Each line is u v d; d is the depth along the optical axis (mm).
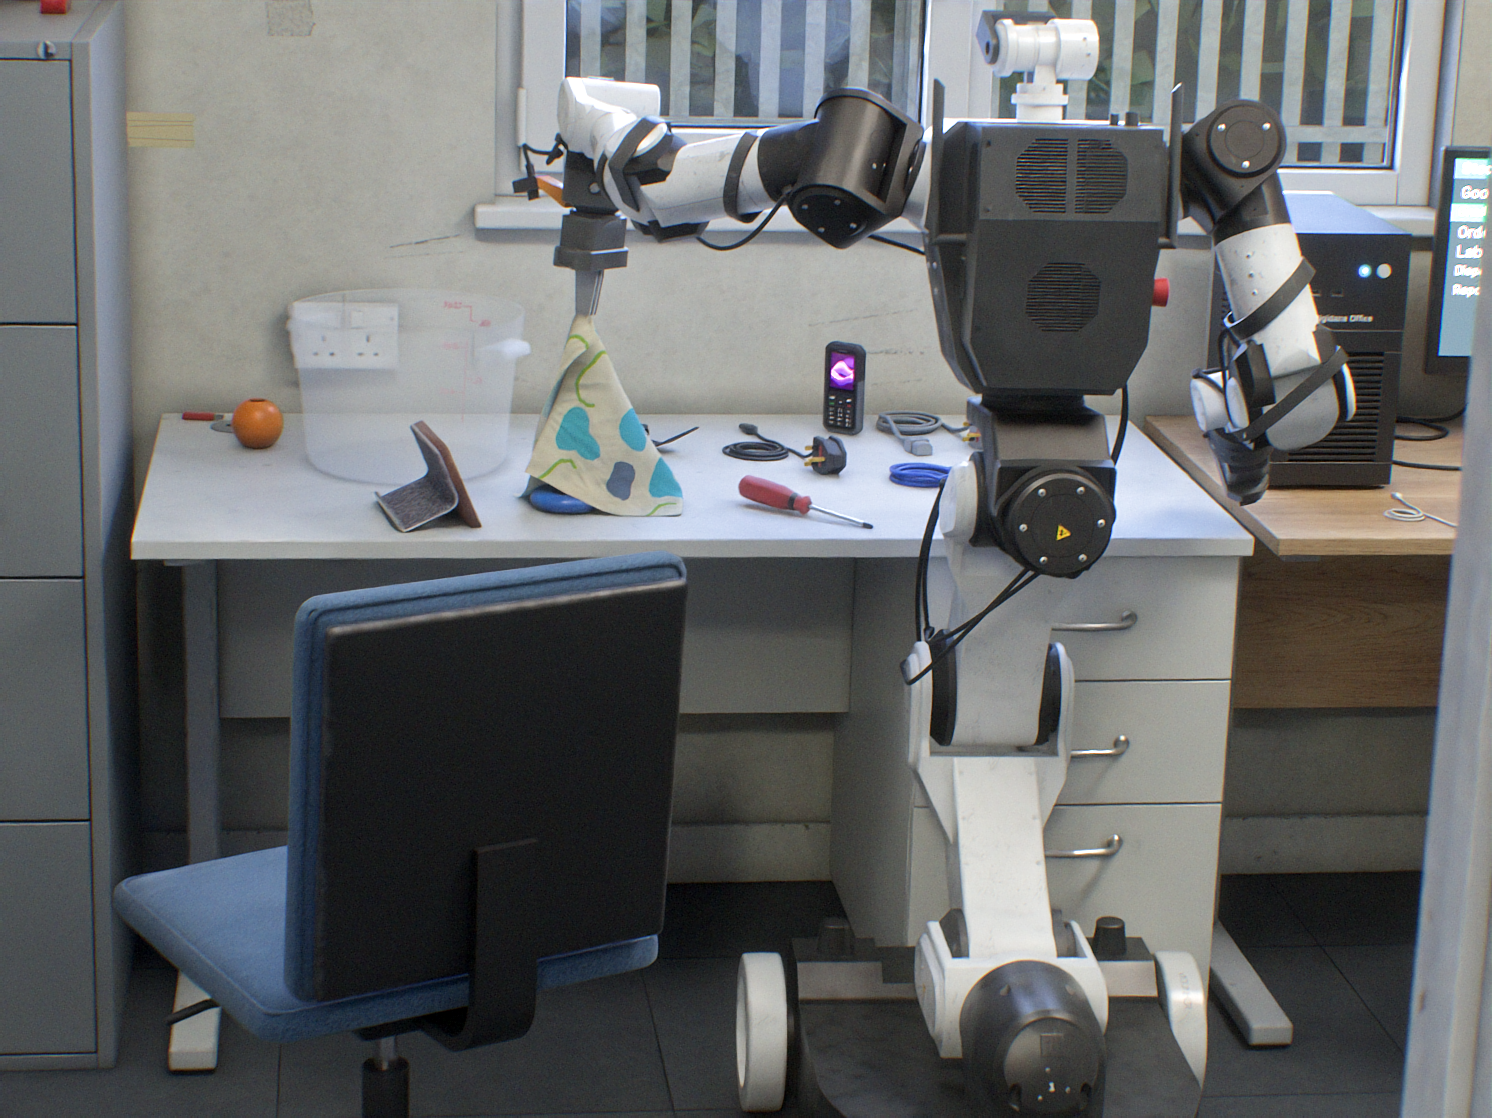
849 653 4565
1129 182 3400
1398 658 4671
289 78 4423
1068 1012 3490
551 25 4500
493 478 4196
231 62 4408
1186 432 4586
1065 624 3995
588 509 4024
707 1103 4062
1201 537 4011
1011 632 3772
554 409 4021
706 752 4765
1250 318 3528
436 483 4015
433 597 3087
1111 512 3440
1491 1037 1351
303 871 3112
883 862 4303
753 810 4799
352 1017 3218
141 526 3907
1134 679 4071
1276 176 3566
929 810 4085
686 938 4597
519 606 3110
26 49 3750
